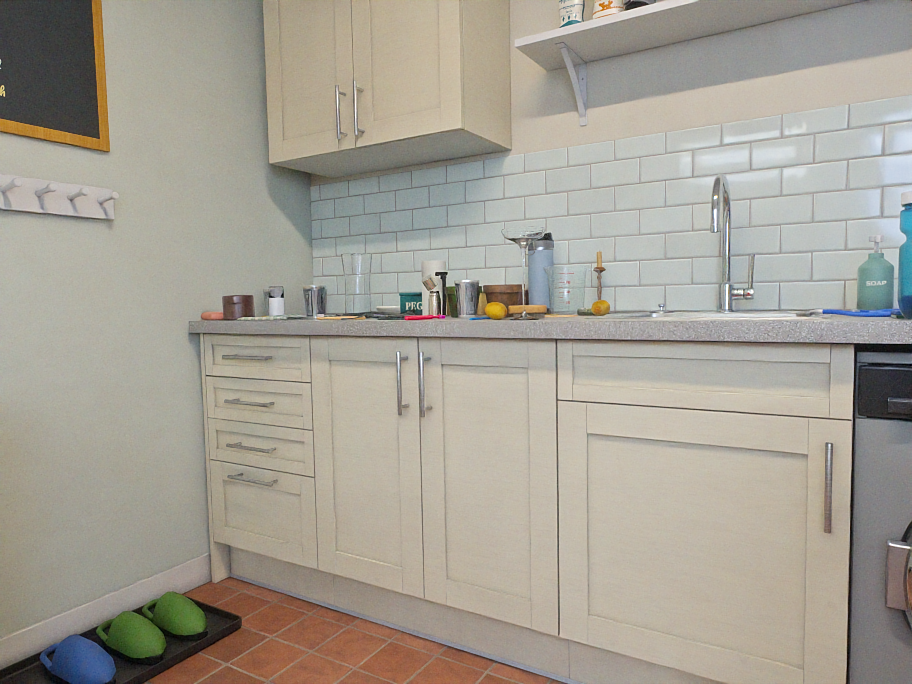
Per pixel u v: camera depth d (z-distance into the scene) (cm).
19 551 169.1
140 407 197.7
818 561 120.8
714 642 132.7
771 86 170.2
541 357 147.9
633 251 191.7
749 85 173.0
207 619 191.9
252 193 233.7
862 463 118.5
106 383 188.4
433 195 227.7
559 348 145.4
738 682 130.0
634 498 139.5
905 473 115.1
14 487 167.8
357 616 192.6
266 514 202.7
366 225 244.6
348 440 182.2
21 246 168.1
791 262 170.0
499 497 157.4
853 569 120.4
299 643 178.6
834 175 163.4
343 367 181.2
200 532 217.4
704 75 178.7
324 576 199.0
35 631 171.6
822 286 166.6
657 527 137.3
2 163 164.0
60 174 176.2
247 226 232.0
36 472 172.4
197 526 216.3
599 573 145.0
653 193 187.4
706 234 180.6
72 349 179.8
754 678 128.3
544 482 149.7
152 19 198.7
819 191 165.5
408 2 190.4
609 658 151.2
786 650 125.6
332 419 184.9
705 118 179.4
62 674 158.7
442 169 224.9
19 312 168.0
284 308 226.9
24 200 166.7
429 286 180.2
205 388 213.0
